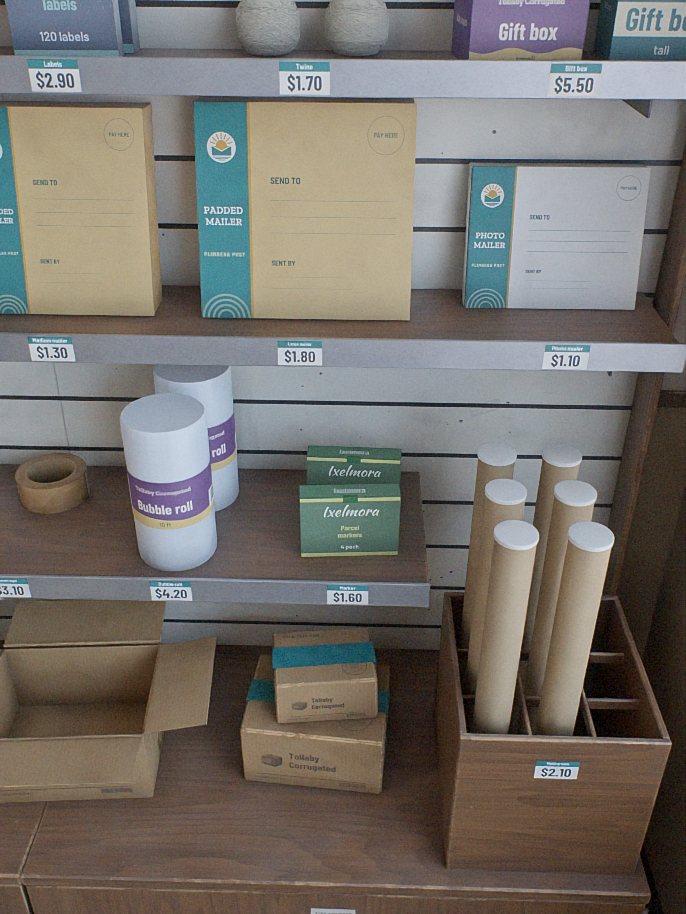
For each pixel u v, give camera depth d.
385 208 1.214
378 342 1.181
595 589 1.112
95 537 1.385
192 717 1.414
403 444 1.527
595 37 1.184
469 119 1.243
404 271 1.240
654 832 1.712
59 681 1.612
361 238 1.228
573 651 1.166
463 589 1.692
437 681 1.567
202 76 1.051
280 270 1.245
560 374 1.447
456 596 1.470
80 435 1.536
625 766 1.233
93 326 1.244
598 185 1.248
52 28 1.079
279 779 1.494
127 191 1.219
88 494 1.481
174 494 1.240
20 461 1.568
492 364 1.193
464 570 1.669
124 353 1.201
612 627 1.463
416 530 1.404
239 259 1.241
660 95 1.047
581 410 1.481
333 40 1.125
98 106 1.216
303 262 1.240
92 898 1.389
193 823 1.439
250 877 1.359
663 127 1.242
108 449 1.549
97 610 1.630
